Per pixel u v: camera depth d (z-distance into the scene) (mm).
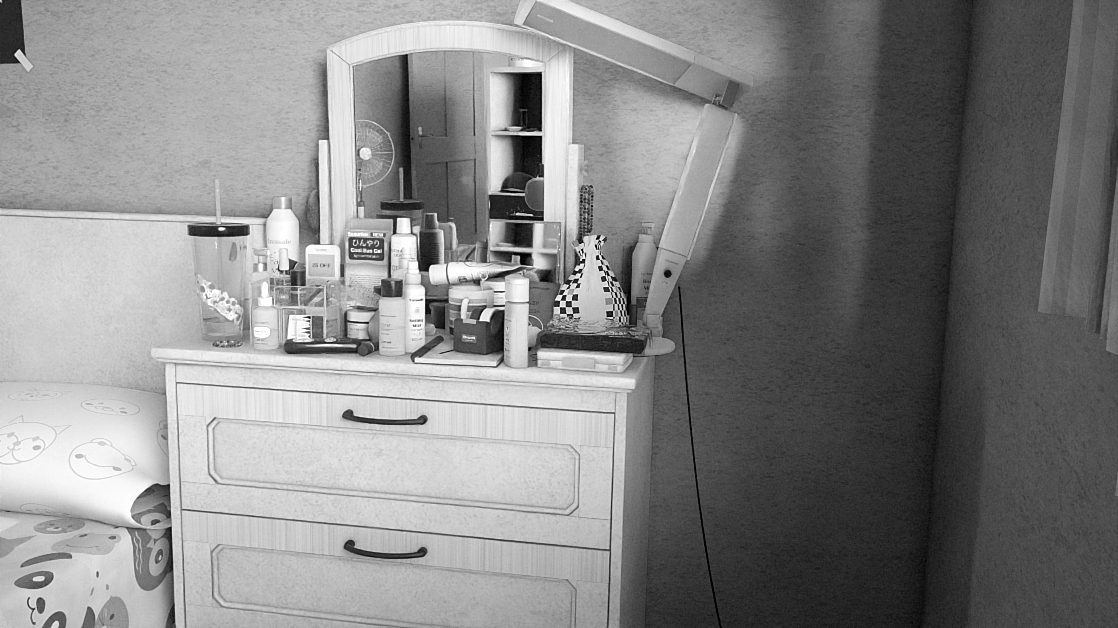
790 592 2039
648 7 1920
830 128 1890
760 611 2057
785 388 1979
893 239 1898
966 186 1784
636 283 1892
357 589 1655
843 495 1989
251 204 2139
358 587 1654
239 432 1653
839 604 2023
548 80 1806
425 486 1603
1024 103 1434
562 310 1775
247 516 1665
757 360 1982
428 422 1576
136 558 1701
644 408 1803
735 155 1931
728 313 1979
